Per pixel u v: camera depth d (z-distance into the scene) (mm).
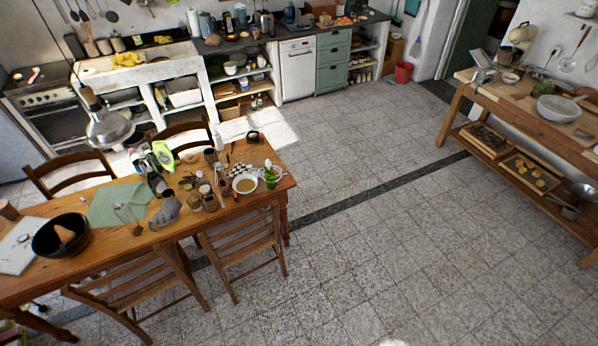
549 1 2419
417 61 4041
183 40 3067
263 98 3822
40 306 1910
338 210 2576
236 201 1641
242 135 3312
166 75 2809
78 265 1370
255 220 1482
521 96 2283
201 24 2943
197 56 2828
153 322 1901
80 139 2857
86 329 1859
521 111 2169
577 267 2185
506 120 2378
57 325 1871
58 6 2427
